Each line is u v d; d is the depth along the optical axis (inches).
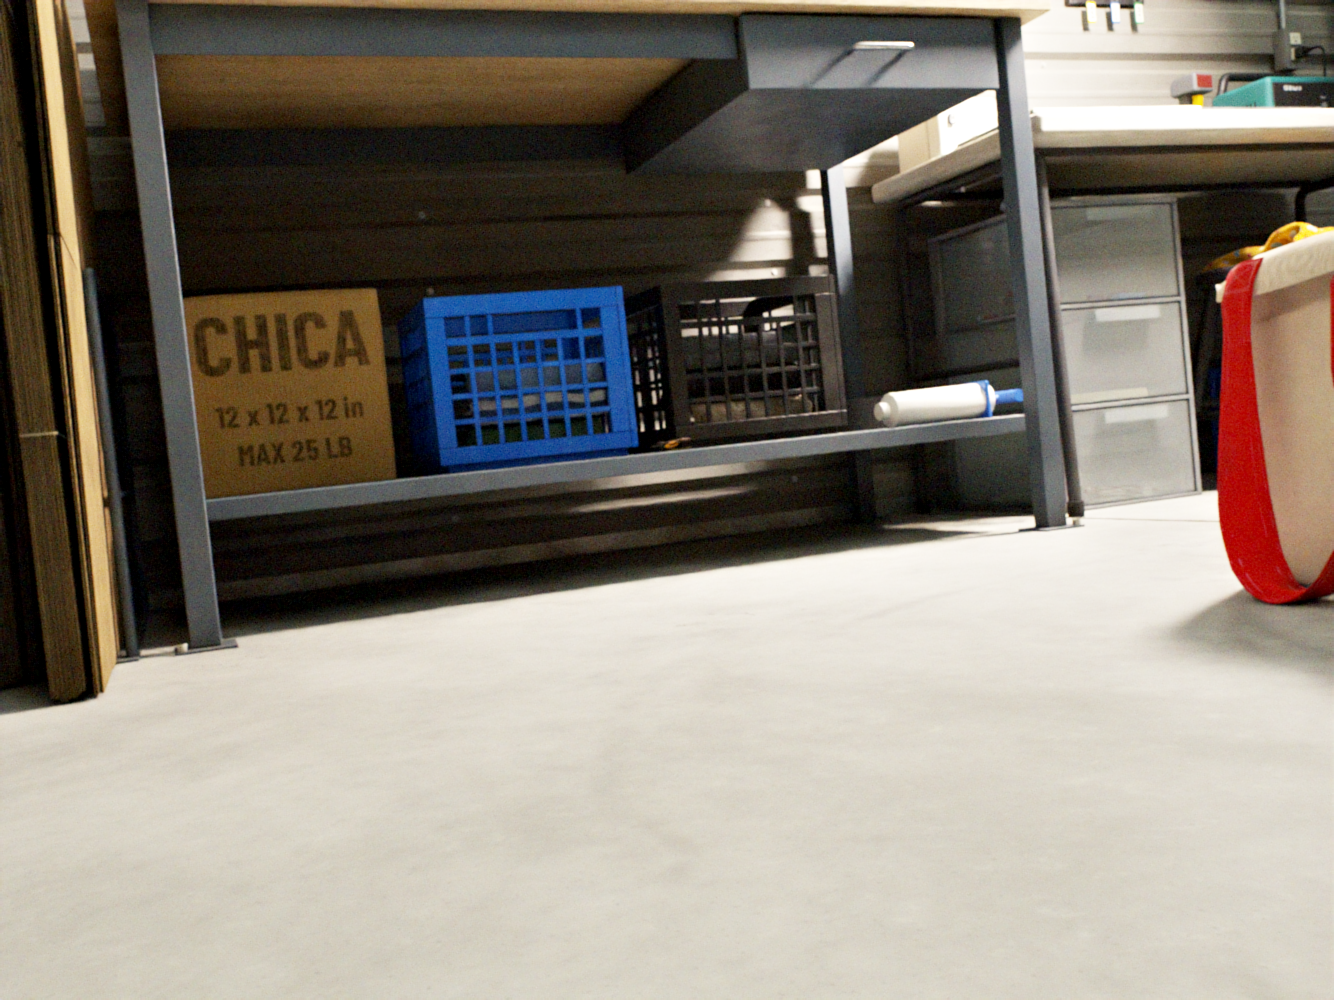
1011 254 88.36
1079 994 18.58
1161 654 42.18
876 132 96.20
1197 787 27.68
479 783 34.41
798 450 84.42
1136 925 20.80
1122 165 108.27
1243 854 23.45
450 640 63.27
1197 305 129.77
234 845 30.86
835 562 81.22
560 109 98.66
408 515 102.42
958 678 41.68
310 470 79.63
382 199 101.25
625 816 29.92
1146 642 44.49
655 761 34.84
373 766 37.70
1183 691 36.67
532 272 105.49
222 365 77.77
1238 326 52.07
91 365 69.58
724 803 30.15
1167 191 121.38
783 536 105.64
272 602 93.52
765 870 25.23
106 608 63.37
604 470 79.85
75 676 55.43
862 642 50.43
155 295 68.40
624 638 57.98
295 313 79.31
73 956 24.40
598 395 86.52
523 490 105.17
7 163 54.59
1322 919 20.29
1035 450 88.24
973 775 30.36
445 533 102.99
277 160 95.83
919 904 22.65
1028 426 88.67
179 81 82.62
